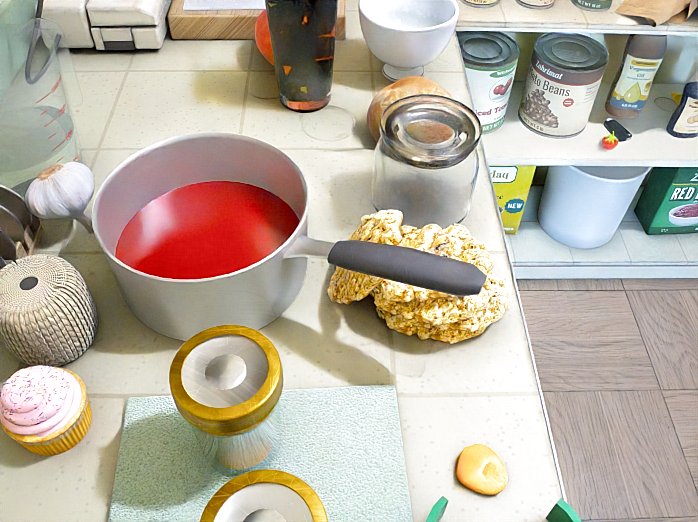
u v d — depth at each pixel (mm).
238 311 528
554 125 1458
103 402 517
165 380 531
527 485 479
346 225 649
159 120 754
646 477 1420
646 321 1698
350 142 733
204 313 519
